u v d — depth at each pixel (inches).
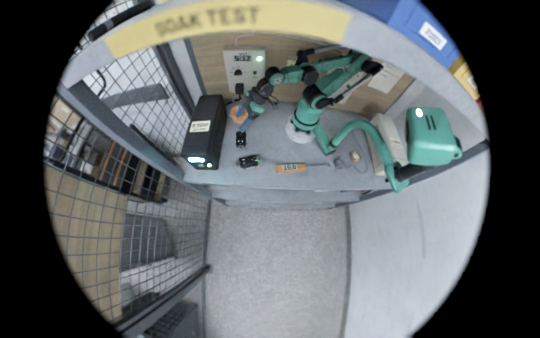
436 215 16.17
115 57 2.85
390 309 18.40
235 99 26.98
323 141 19.73
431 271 13.17
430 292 11.07
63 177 5.20
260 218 51.38
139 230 30.24
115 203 11.96
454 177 13.16
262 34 15.09
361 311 27.70
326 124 25.65
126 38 2.41
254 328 33.25
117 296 8.07
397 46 2.64
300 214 52.62
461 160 9.08
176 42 16.27
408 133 5.52
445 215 14.05
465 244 8.20
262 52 16.21
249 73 19.59
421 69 2.94
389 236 28.49
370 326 21.05
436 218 16.02
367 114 27.72
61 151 21.97
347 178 21.43
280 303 38.37
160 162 14.27
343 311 35.53
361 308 28.37
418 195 21.78
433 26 2.07
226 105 26.21
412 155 5.27
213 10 2.45
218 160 20.37
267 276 42.76
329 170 21.82
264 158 22.04
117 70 17.44
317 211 53.30
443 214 14.56
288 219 51.70
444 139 3.65
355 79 18.43
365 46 3.07
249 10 2.55
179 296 20.63
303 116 19.07
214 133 17.95
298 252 46.79
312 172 21.53
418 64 2.84
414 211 22.21
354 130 25.70
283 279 42.46
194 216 49.82
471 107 2.92
